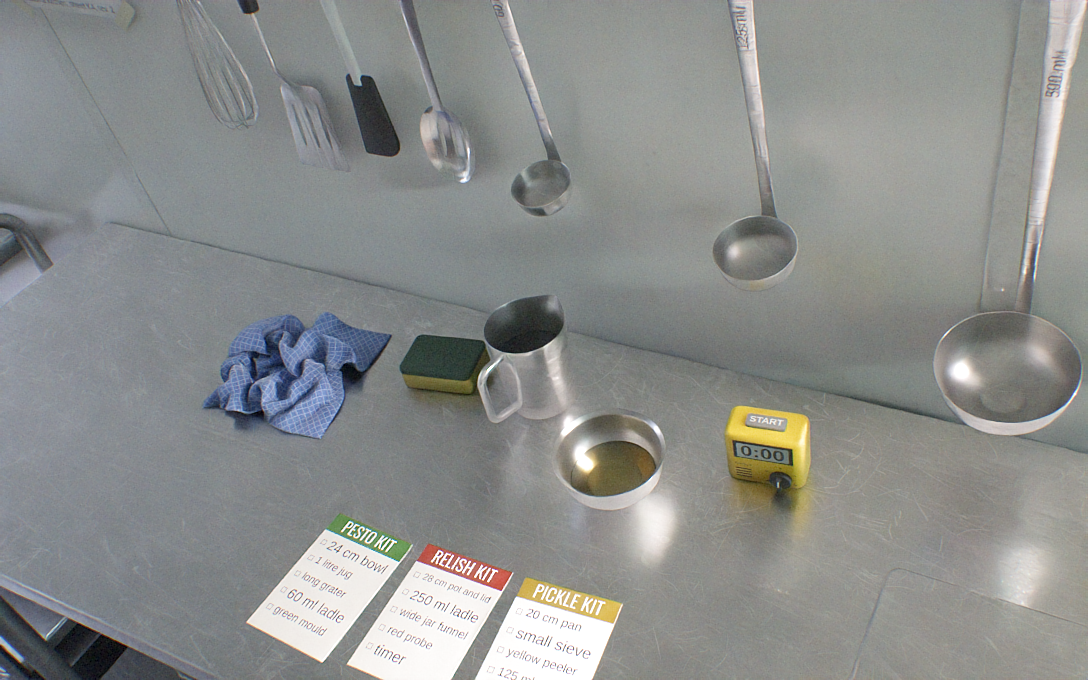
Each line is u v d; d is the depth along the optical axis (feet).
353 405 4.173
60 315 4.971
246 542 3.754
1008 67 2.678
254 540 3.754
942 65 2.754
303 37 3.847
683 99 3.217
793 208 3.305
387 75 3.771
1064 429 3.412
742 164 3.281
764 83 3.042
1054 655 2.831
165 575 3.711
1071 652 2.829
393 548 3.610
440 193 4.086
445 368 4.080
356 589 3.513
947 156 2.928
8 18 4.680
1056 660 2.820
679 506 3.530
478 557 3.523
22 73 4.940
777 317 3.672
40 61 4.797
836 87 2.941
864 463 3.528
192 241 5.266
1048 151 2.638
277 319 4.431
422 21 3.512
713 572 3.321
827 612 3.154
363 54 3.757
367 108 3.785
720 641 3.145
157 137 4.772
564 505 3.619
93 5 4.304
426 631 3.346
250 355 4.417
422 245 4.378
